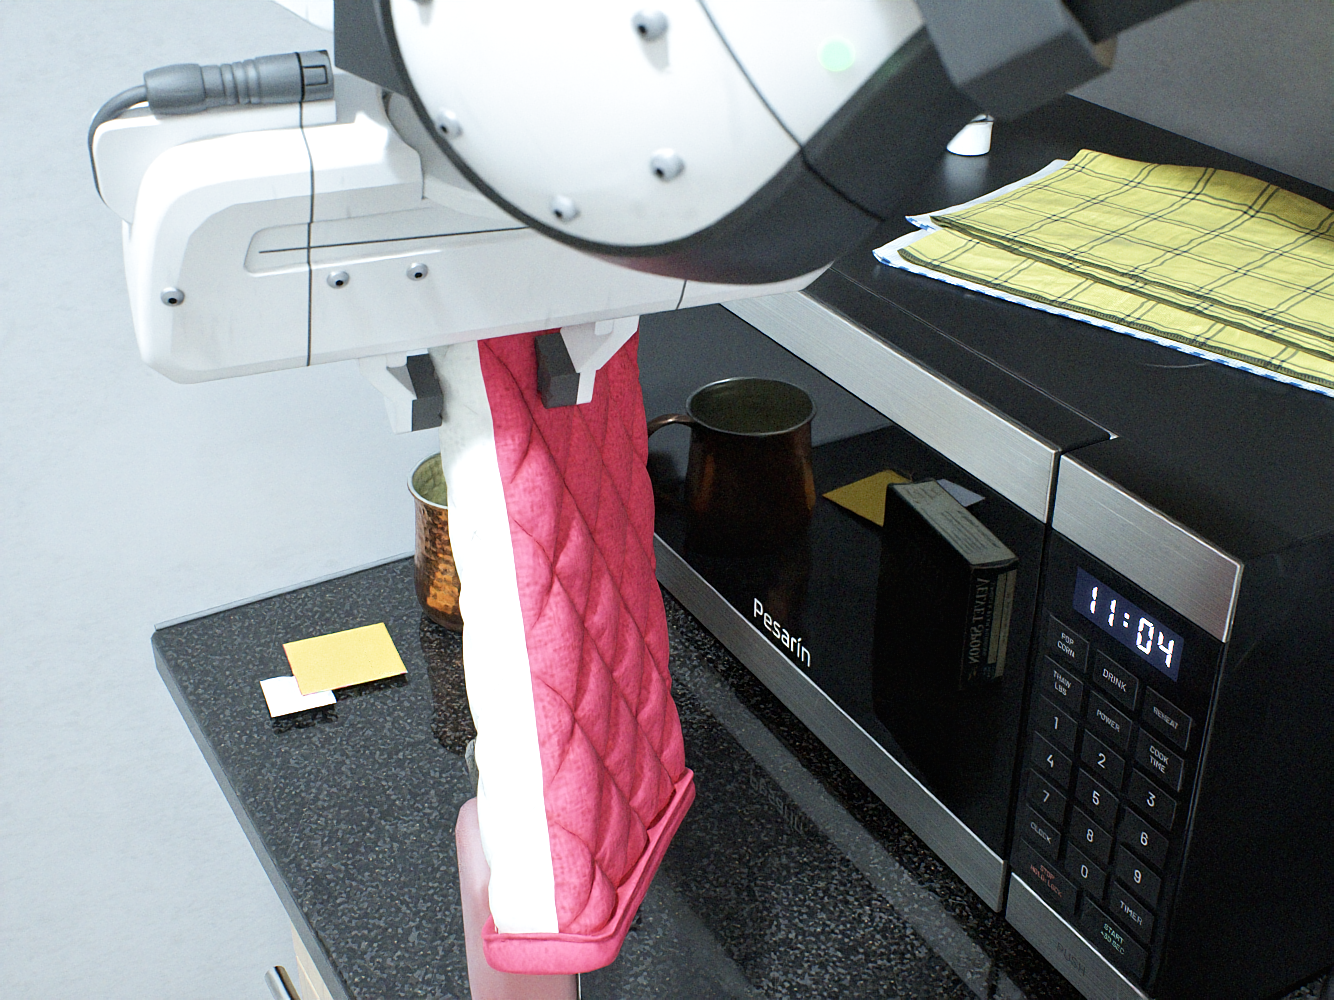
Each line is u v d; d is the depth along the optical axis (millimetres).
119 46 906
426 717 987
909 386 774
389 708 995
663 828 612
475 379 502
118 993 1186
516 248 445
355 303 441
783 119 225
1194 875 695
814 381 854
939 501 780
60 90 901
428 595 1052
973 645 784
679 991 798
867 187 234
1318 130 1001
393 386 484
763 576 971
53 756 1076
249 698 1005
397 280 440
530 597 520
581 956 535
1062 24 194
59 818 1099
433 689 1011
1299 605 645
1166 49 1089
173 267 411
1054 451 693
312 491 1089
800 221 240
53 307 950
